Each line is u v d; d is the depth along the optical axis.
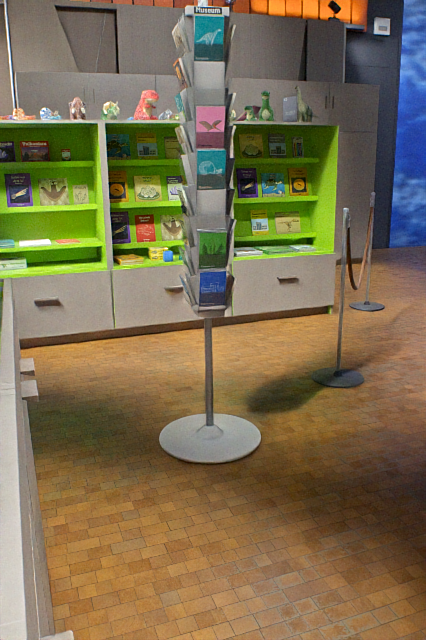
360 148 6.343
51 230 4.043
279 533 1.852
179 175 4.231
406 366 3.358
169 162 4.042
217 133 2.034
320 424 2.630
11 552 0.440
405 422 2.632
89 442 2.490
